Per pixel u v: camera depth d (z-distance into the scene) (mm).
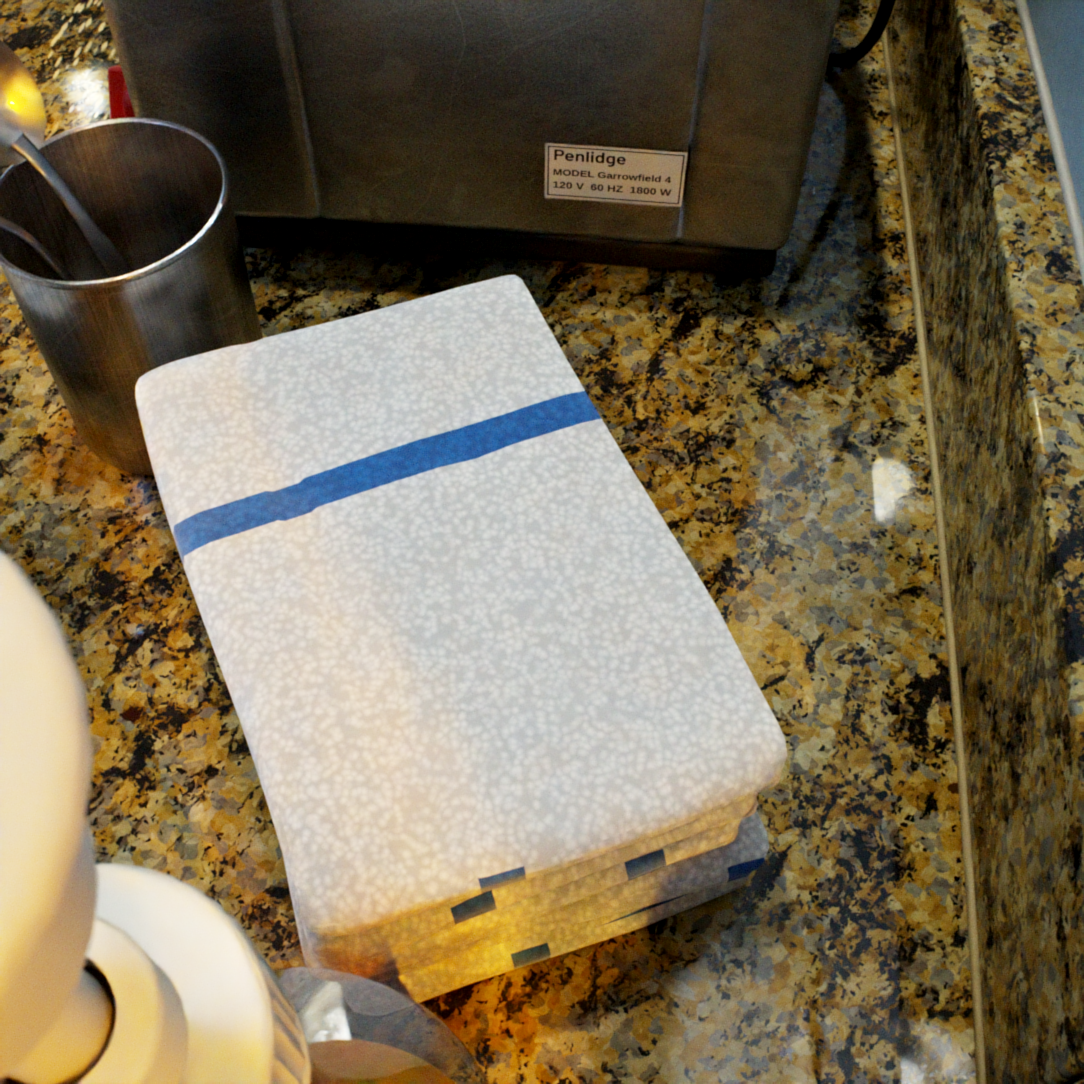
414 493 378
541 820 323
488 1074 380
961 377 480
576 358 538
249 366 406
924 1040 386
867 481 505
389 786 327
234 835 421
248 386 402
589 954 401
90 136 456
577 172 499
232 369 406
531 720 338
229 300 455
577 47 451
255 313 490
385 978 366
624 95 467
